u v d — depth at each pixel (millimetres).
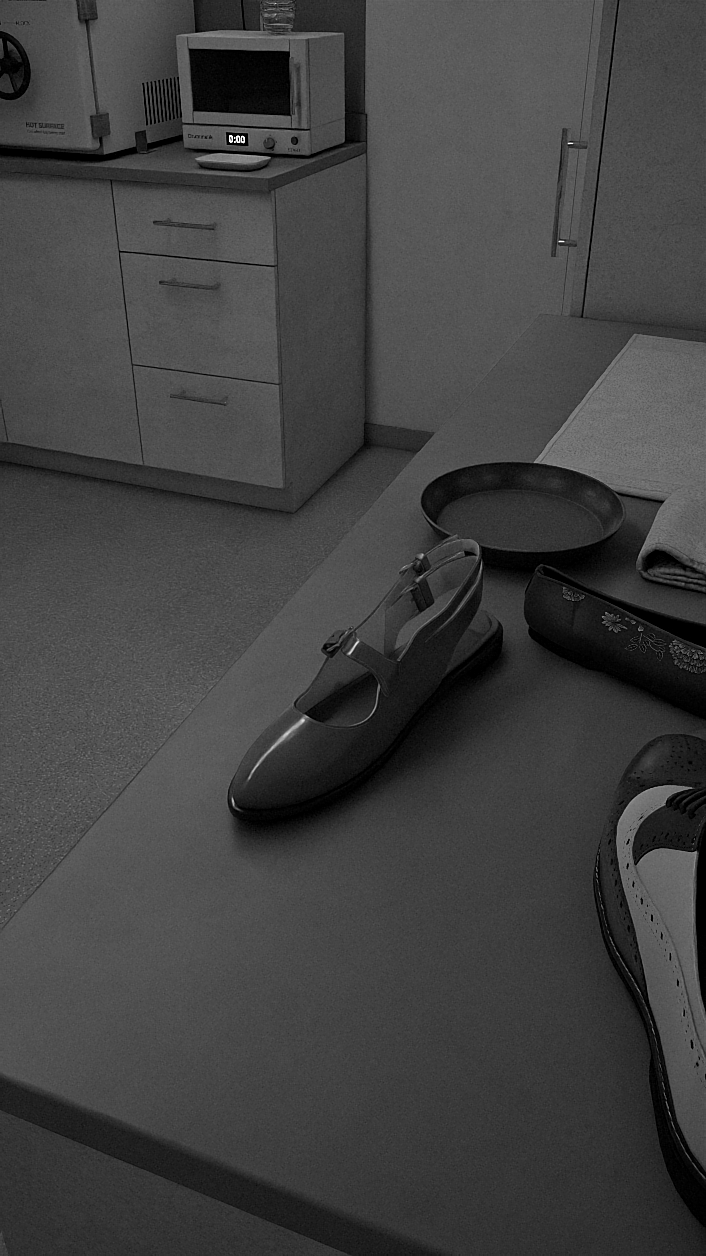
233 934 544
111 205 2654
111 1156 476
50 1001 509
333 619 804
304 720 626
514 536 908
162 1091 468
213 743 677
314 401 2969
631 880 500
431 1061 481
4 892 1773
